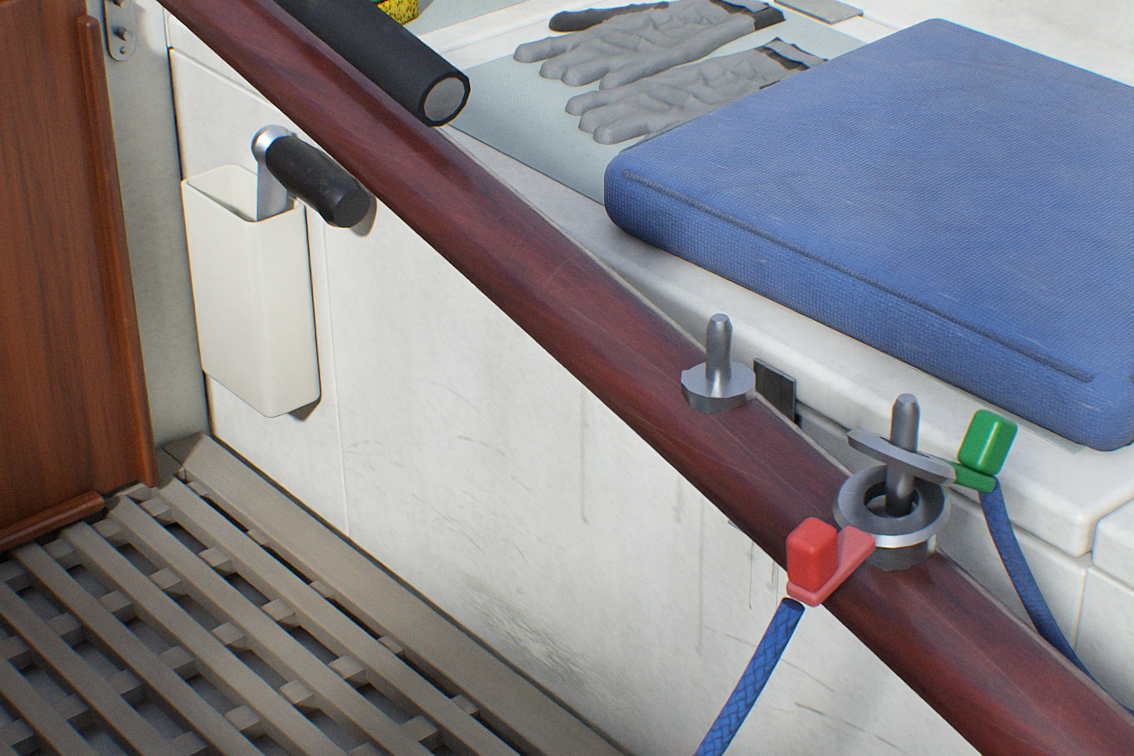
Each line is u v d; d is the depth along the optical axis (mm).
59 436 1702
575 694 1554
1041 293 1179
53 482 1716
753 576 1338
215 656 1594
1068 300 1173
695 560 1380
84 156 1616
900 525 703
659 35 1598
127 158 1708
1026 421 1168
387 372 1600
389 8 1618
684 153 1333
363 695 1608
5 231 1597
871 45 1467
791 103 1387
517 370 1463
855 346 1239
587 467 1438
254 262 1595
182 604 1703
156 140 1719
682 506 1370
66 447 1711
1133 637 1100
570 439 1442
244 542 1714
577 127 1483
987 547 1163
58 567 1688
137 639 1612
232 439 1847
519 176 1425
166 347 1808
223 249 1621
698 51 1575
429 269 1504
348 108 875
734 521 759
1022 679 686
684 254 1314
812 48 1592
